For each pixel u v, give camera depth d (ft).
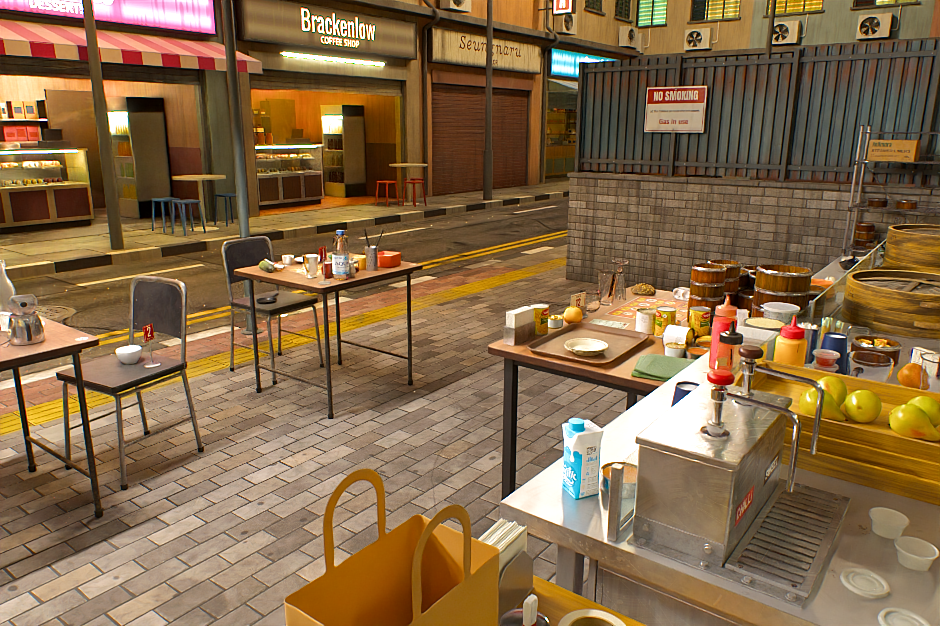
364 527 9.087
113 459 10.927
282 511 9.457
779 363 5.682
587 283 23.399
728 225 20.307
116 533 8.940
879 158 16.721
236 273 12.917
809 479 4.628
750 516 4.007
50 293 21.638
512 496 4.401
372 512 9.438
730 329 6.025
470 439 11.658
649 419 5.572
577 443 4.267
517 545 3.795
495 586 3.037
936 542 3.928
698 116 20.362
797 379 4.054
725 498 3.602
